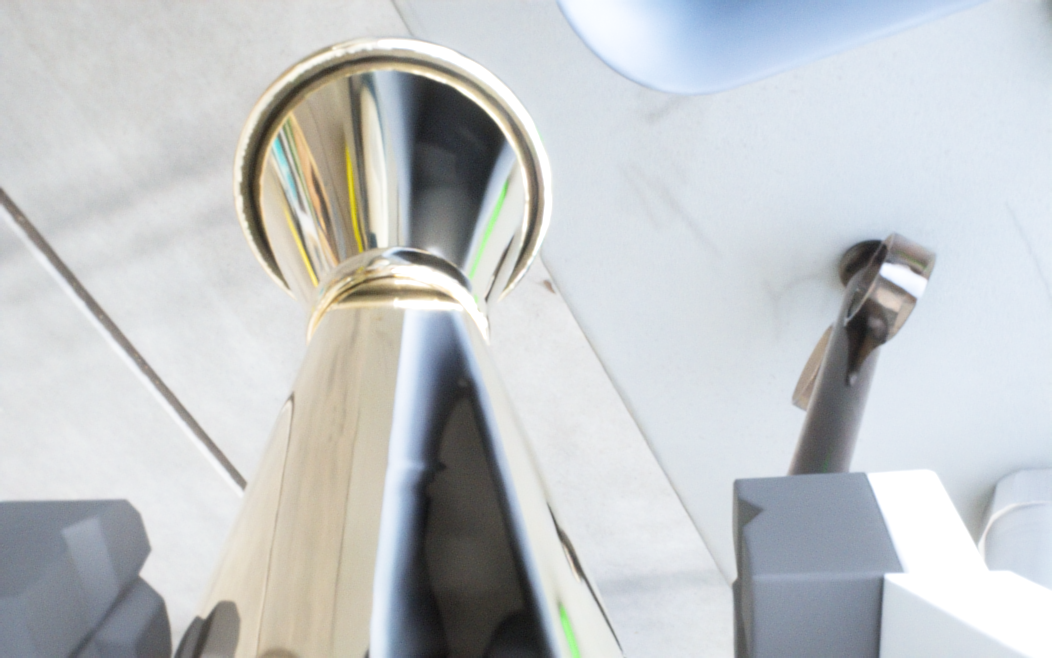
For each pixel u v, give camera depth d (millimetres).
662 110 430
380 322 117
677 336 500
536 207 176
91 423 2012
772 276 464
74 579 79
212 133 1478
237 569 84
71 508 84
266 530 87
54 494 2216
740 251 461
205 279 1668
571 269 495
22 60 1500
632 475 1653
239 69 1396
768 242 454
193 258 1647
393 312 120
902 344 465
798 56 254
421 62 159
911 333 460
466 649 71
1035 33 369
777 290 467
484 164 154
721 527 573
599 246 482
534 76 438
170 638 94
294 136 154
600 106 437
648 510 1692
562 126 449
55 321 1850
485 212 150
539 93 442
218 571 88
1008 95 385
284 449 99
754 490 81
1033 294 431
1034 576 442
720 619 1809
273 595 77
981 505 509
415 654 70
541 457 1691
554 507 99
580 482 1700
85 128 1545
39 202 1673
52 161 1607
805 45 253
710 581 1755
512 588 79
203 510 2083
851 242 441
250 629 75
